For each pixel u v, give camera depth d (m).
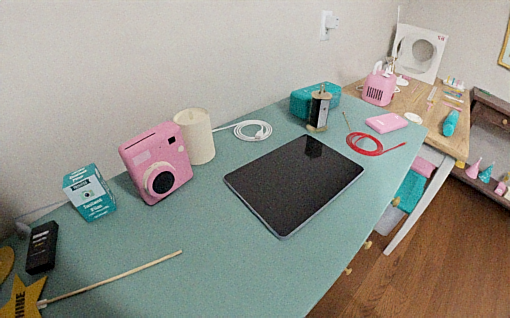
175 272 0.272
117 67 0.350
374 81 0.782
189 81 0.478
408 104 0.863
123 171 0.456
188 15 0.396
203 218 0.348
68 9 0.237
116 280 0.252
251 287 0.260
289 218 0.339
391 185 0.398
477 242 1.028
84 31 0.276
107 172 0.427
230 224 0.339
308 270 0.277
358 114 0.636
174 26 0.389
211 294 0.251
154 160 0.331
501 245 0.961
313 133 0.548
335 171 0.423
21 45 0.205
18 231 0.264
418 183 1.091
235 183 0.401
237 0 0.451
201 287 0.258
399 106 0.839
